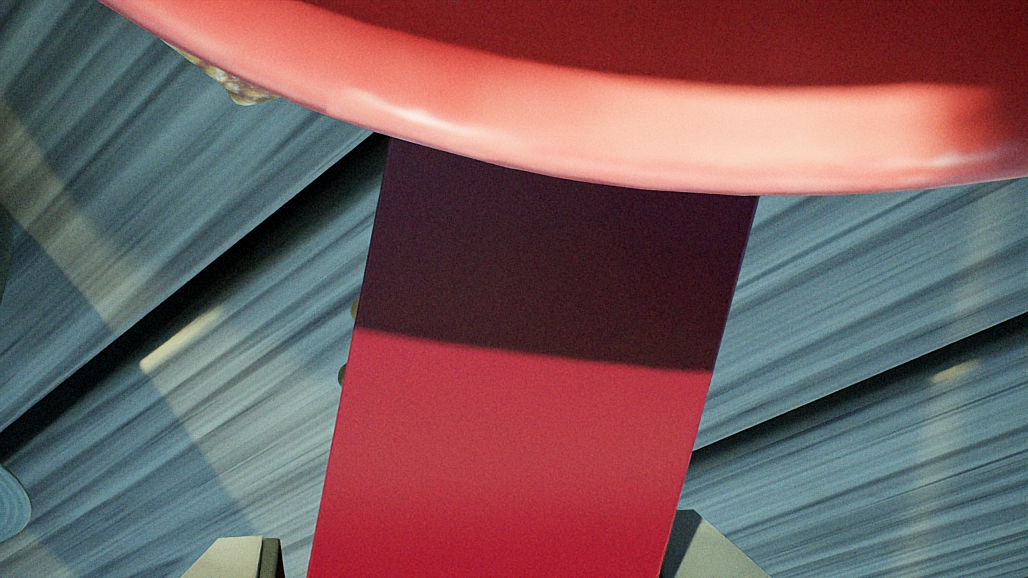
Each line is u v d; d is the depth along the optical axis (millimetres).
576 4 146
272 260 381
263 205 356
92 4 298
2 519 343
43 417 487
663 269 180
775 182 143
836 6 145
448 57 141
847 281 365
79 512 536
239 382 437
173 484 507
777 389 416
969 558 510
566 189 178
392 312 183
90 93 323
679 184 144
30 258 385
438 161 178
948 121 140
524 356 184
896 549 508
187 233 369
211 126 330
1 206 350
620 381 185
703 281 181
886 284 365
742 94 144
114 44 308
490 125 141
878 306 374
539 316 183
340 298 391
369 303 183
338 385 434
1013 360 392
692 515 221
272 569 216
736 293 374
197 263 381
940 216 339
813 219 343
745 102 144
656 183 144
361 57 138
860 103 142
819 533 501
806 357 399
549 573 192
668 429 186
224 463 489
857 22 144
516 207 179
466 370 185
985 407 415
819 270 362
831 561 522
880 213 339
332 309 396
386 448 188
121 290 396
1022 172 138
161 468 496
